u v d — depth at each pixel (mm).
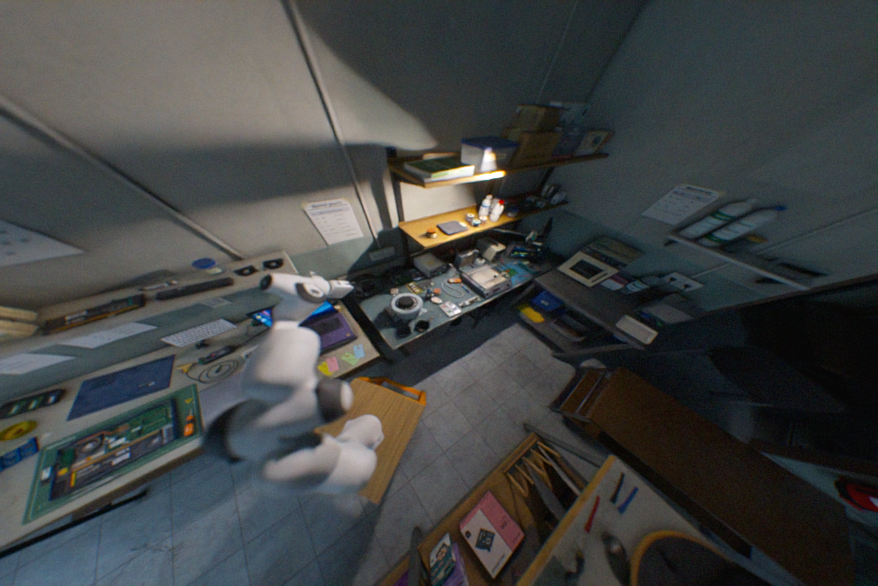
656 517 649
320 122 541
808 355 1791
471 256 1288
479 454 1273
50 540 945
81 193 439
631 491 687
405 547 1006
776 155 703
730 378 1313
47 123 356
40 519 570
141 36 335
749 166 754
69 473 626
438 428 1349
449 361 1666
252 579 914
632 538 615
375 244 1066
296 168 601
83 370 809
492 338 1841
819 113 613
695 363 1819
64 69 326
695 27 675
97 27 313
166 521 1006
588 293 1275
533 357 1744
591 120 1000
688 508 1070
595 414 1115
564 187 1279
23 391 754
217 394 786
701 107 755
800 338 1917
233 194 577
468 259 1304
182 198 529
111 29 319
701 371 1770
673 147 860
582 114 785
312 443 322
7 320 507
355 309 1591
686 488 932
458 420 1389
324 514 1059
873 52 524
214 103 428
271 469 279
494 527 936
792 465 1257
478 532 922
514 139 689
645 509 660
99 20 310
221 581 905
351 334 965
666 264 1123
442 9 482
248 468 1155
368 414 797
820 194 686
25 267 489
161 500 1051
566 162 864
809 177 683
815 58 575
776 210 718
